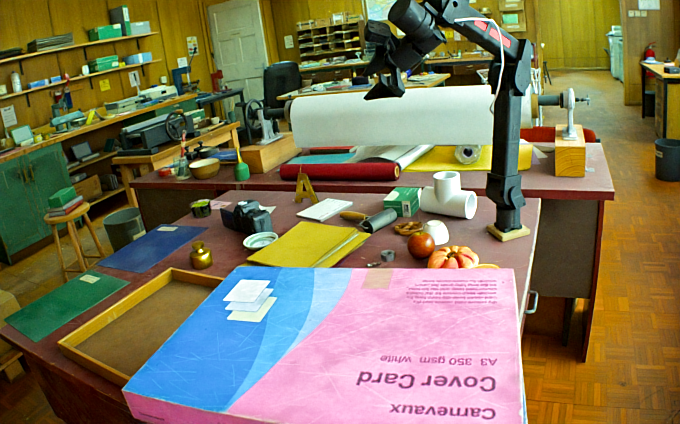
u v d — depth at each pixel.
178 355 0.560
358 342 0.545
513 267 0.975
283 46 8.056
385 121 1.677
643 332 1.700
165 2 5.702
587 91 7.310
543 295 1.620
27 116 4.103
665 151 3.089
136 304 1.033
